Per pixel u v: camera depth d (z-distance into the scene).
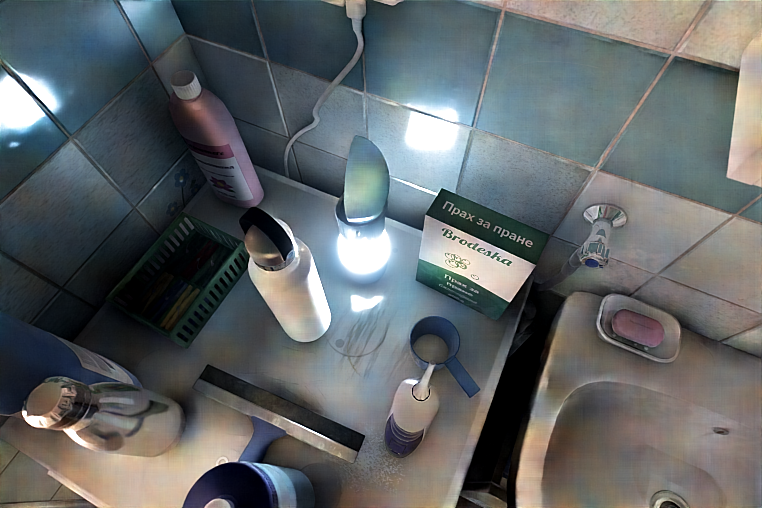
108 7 0.511
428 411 0.401
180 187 0.741
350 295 0.667
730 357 0.645
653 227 0.532
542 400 0.618
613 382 0.636
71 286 0.615
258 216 0.397
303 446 0.565
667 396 0.628
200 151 0.629
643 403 0.672
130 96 0.584
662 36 0.357
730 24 0.330
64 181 0.544
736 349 0.651
